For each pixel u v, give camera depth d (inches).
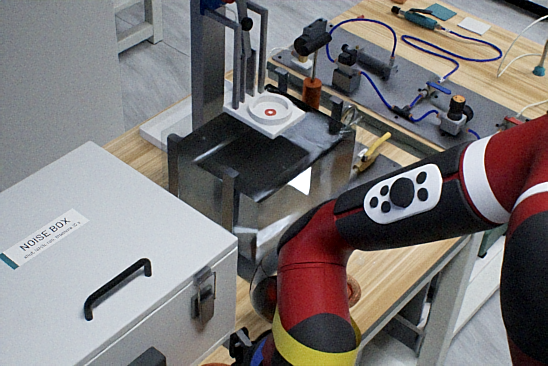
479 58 83.29
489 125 75.15
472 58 83.23
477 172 33.18
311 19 146.53
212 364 54.38
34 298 47.87
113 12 95.32
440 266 67.62
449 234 35.51
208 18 59.73
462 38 85.79
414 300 84.91
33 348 45.39
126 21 143.07
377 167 71.45
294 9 148.64
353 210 38.34
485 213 33.64
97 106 100.71
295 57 80.94
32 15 86.66
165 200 54.20
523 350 27.95
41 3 86.81
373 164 71.70
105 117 102.74
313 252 40.47
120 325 46.80
